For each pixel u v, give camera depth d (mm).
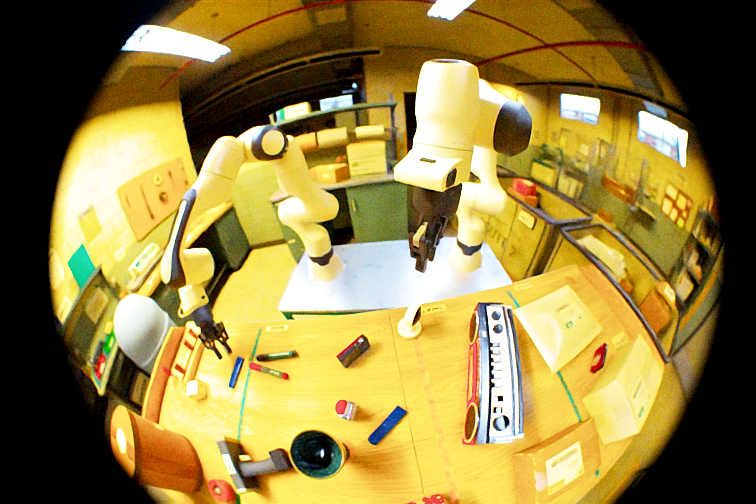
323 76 3971
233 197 2064
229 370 416
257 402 354
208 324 387
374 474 234
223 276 2151
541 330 423
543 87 2871
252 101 4119
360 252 1026
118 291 534
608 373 225
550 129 3607
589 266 563
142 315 443
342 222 2605
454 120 185
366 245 1073
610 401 149
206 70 1154
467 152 213
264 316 1618
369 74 2879
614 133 1587
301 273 924
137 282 706
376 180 1673
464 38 1831
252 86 2910
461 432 296
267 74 1839
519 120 189
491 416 244
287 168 519
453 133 197
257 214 2298
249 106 3215
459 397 367
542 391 318
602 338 355
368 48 1846
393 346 502
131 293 677
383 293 789
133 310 391
